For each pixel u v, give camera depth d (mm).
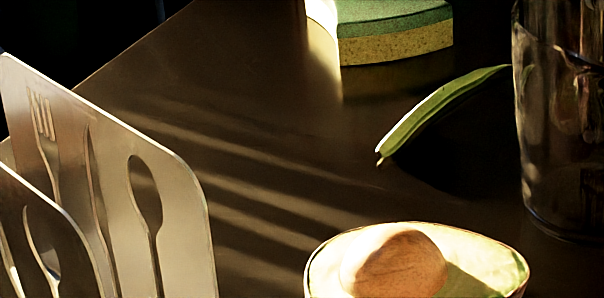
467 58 695
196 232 417
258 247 552
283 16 768
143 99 688
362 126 638
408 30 691
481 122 630
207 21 773
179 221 424
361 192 583
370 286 452
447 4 696
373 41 691
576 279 508
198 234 416
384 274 450
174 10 3022
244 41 742
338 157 613
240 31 755
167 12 3015
